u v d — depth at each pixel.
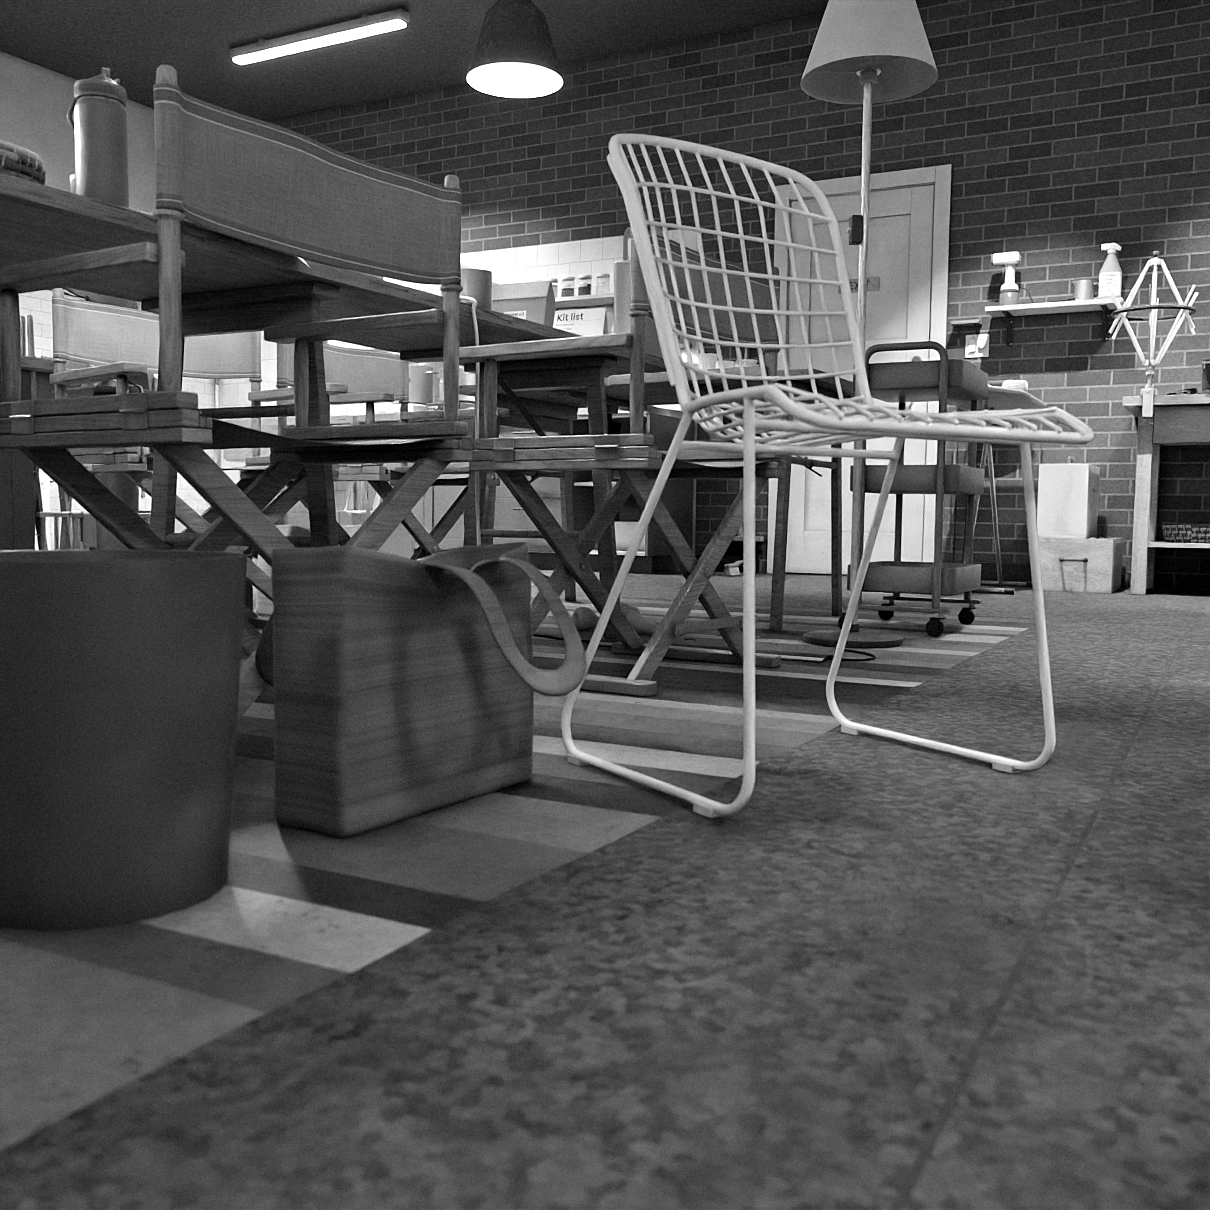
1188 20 5.473
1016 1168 0.604
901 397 3.519
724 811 1.272
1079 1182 0.592
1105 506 5.764
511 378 3.191
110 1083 0.680
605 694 2.152
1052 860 1.147
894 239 6.185
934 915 0.985
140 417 1.461
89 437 1.520
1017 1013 0.793
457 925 0.947
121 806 0.925
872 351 3.294
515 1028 0.760
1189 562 5.604
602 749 1.653
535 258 7.208
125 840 0.931
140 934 0.917
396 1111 0.653
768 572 6.596
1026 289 5.778
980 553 6.058
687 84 6.671
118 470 2.667
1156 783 1.487
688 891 1.039
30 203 1.571
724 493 6.710
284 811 1.228
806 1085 0.689
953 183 6.015
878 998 0.814
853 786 1.449
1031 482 1.478
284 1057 0.716
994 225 5.932
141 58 7.044
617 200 6.922
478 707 1.363
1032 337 5.878
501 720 1.391
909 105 6.096
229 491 1.557
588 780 1.461
